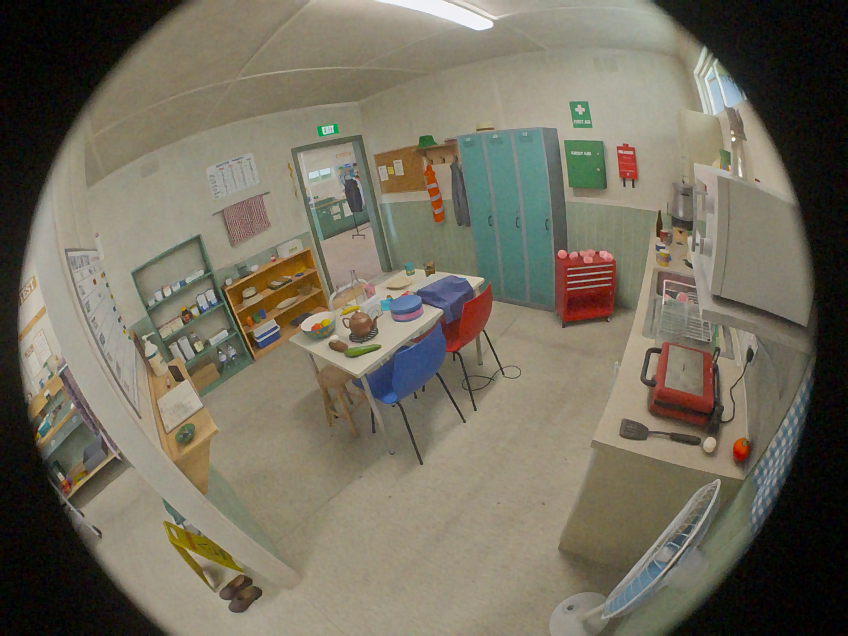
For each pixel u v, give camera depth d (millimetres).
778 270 300
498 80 2576
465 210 3578
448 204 3849
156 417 976
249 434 2368
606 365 2303
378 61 2167
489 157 2735
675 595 431
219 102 1825
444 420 2212
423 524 1540
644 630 421
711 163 1084
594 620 769
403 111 3495
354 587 1229
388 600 1151
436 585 1202
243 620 955
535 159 2461
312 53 1594
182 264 2722
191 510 812
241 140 2842
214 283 2982
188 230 2694
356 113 3858
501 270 3313
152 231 2370
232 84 1579
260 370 3217
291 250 3510
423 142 3331
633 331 1187
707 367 759
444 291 2179
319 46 1501
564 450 1760
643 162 2125
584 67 1947
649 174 2144
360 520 1612
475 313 1999
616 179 2404
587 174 2459
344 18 1157
